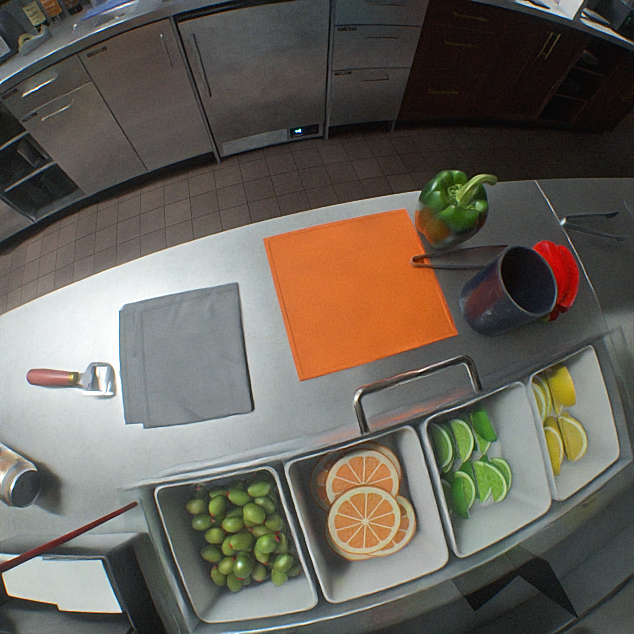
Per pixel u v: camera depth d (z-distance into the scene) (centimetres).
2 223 116.6
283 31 87.9
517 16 83.4
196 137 126.8
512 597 24.9
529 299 30.0
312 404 31.9
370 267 35.9
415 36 95.9
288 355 33.2
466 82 125.2
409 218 37.9
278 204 143.3
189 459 30.0
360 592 20.1
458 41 100.2
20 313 34.2
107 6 69.3
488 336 33.0
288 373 32.7
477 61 111.2
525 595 24.8
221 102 114.1
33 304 34.6
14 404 30.6
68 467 28.9
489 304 28.1
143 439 30.4
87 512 27.5
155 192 146.4
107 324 33.9
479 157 156.6
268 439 30.8
